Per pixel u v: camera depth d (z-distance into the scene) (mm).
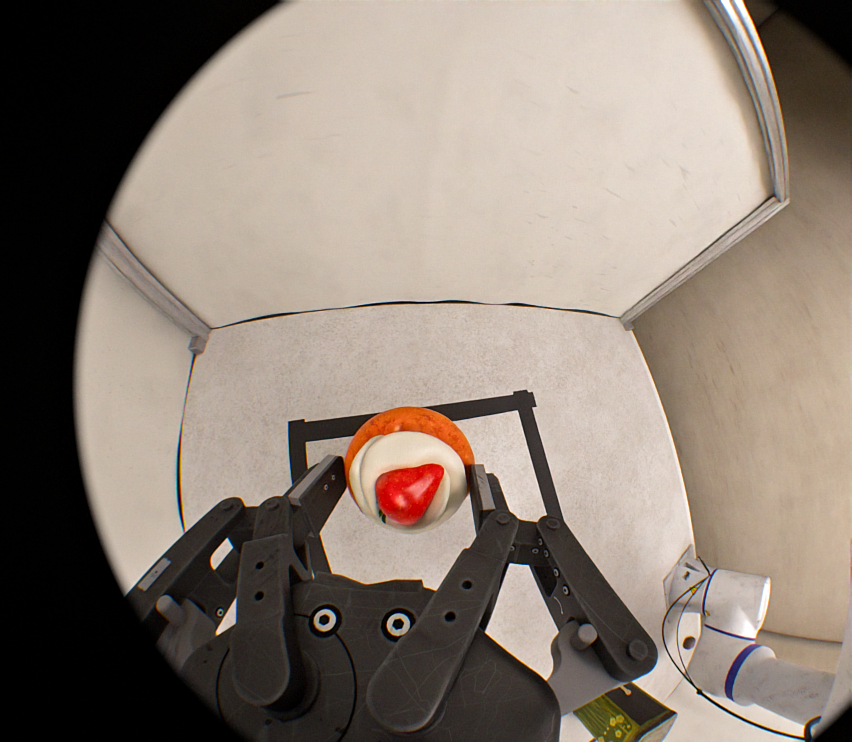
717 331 610
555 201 262
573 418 473
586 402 508
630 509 454
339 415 270
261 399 202
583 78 91
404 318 379
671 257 444
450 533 285
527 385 451
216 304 135
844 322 205
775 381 437
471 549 50
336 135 84
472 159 177
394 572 221
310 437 234
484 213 264
